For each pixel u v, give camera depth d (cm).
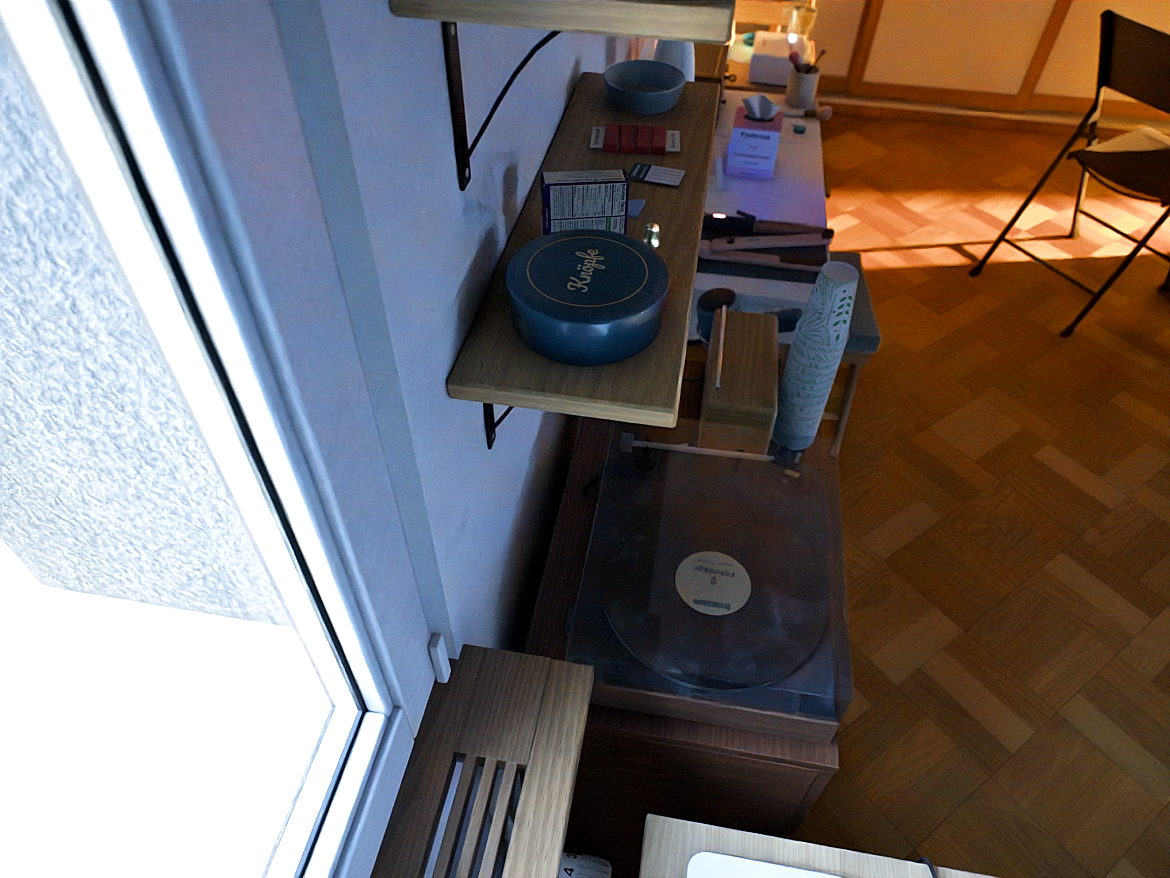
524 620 130.7
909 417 243.8
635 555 107.0
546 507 138.2
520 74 78.9
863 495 221.6
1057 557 208.3
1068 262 305.1
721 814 114.8
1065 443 237.5
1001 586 201.7
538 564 138.0
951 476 227.3
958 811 163.3
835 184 343.3
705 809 114.5
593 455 132.2
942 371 259.1
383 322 52.8
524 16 45.0
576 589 114.1
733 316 136.5
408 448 61.9
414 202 54.6
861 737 173.6
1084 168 271.0
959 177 350.0
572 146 97.3
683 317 74.1
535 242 72.6
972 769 169.3
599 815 123.7
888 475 227.0
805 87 215.6
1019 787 166.9
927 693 181.1
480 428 82.4
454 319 67.9
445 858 72.7
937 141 373.8
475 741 80.3
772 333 133.4
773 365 127.8
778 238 162.1
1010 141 375.5
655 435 135.8
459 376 67.7
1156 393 253.9
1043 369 260.9
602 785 114.4
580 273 69.4
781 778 102.2
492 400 67.9
